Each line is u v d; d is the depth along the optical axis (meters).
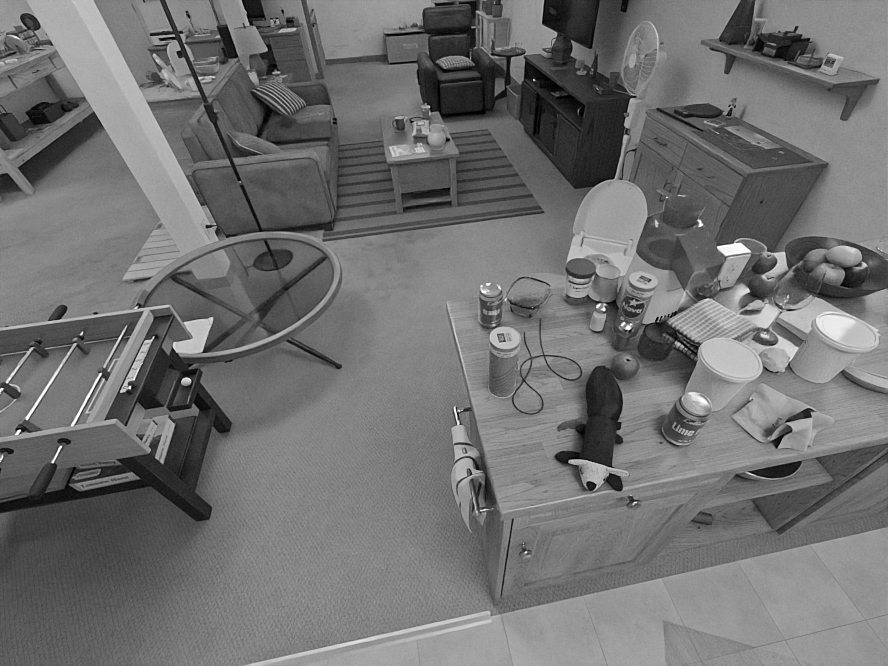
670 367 1.044
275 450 1.981
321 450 1.971
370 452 1.953
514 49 5.224
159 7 5.809
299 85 4.257
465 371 1.062
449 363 2.324
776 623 1.430
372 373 2.295
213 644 1.452
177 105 3.718
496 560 1.185
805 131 2.001
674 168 2.335
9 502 1.624
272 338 1.906
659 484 0.842
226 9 4.221
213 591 1.568
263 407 2.161
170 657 1.430
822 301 1.156
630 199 2.149
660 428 0.923
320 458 1.942
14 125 4.304
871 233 1.792
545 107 4.017
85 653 1.448
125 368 1.385
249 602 1.538
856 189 1.822
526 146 4.447
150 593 1.572
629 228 2.238
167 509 1.799
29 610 1.548
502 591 1.369
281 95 4.026
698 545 1.496
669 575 1.545
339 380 2.269
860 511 1.500
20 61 4.241
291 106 4.064
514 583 1.323
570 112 3.624
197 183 2.938
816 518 1.437
